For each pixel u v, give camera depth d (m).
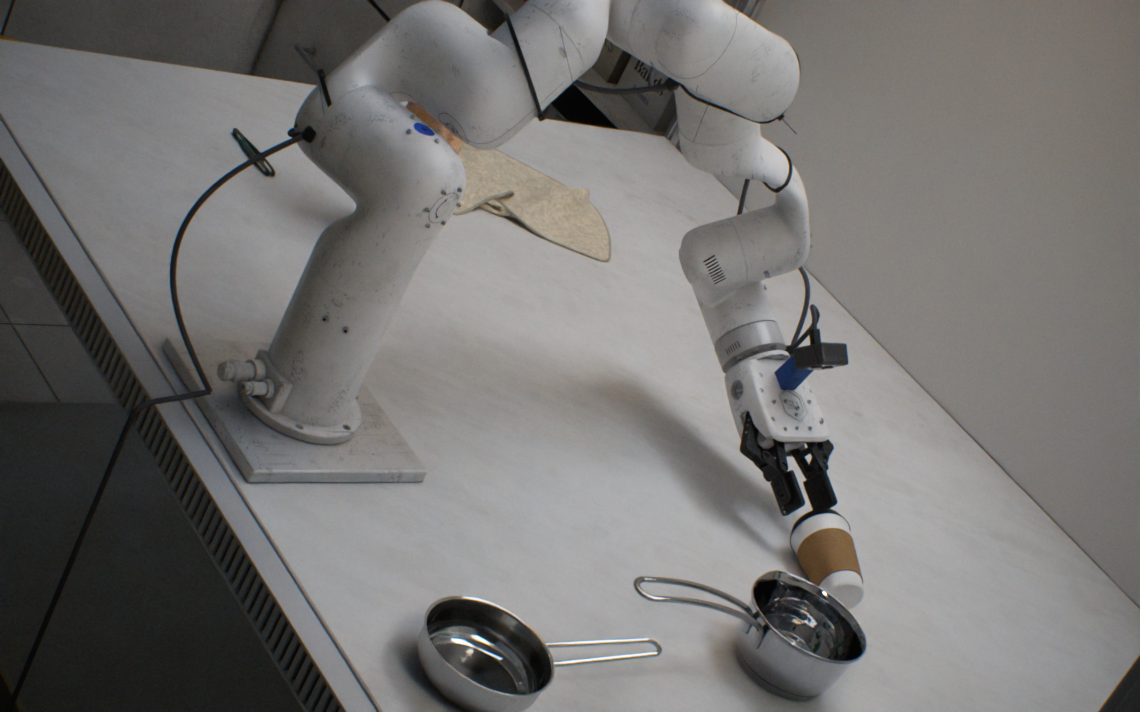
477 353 2.330
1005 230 2.711
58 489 2.676
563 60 1.934
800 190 2.224
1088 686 2.325
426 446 2.120
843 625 2.080
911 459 2.605
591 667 1.930
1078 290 2.625
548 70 1.929
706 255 2.248
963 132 2.766
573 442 2.261
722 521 2.264
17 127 2.287
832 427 2.580
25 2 3.837
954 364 2.767
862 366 2.774
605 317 2.550
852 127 2.911
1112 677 2.368
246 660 2.564
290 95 2.674
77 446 2.770
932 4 2.811
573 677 1.904
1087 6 2.626
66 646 2.441
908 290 2.829
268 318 2.189
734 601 1.992
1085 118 2.624
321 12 4.057
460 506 2.056
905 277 2.833
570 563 2.060
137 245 2.193
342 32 4.006
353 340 1.964
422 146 1.888
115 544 2.636
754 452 2.239
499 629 1.873
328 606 1.829
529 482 2.152
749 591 2.168
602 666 1.939
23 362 3.298
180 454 1.938
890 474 2.543
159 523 2.712
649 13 1.971
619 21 2.000
